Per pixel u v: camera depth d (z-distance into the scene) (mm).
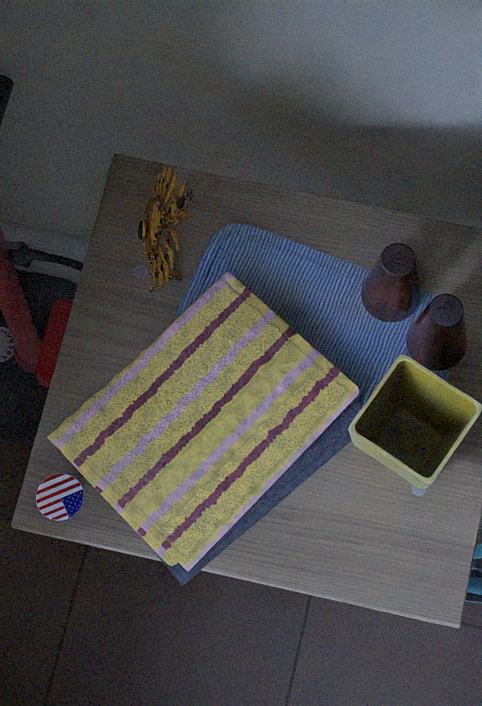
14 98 2083
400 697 2402
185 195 1673
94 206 2339
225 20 1794
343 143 1994
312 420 1714
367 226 1790
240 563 1691
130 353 1756
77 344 1760
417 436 1718
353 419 1721
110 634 2428
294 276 1772
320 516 1702
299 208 1797
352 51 1794
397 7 1695
